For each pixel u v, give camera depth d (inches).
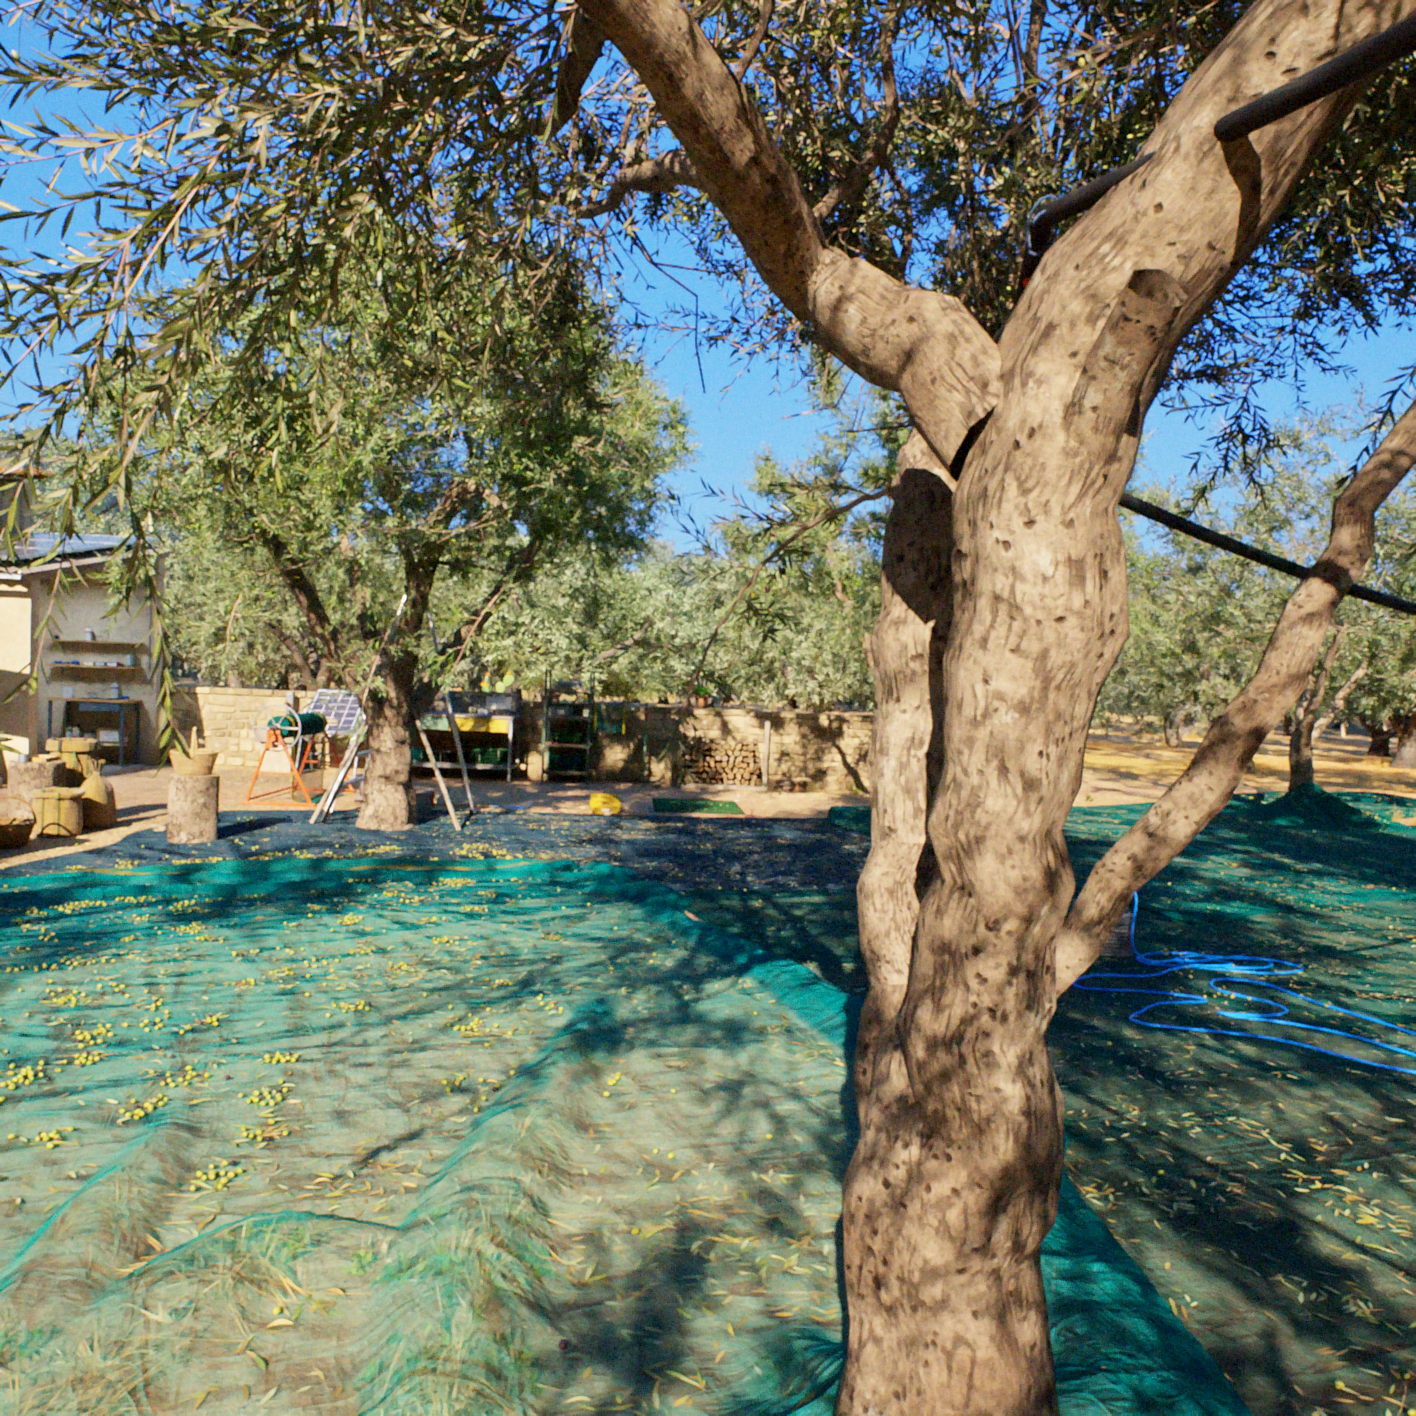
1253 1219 118.19
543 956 213.91
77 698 539.34
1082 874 338.64
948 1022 63.16
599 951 219.58
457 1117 136.17
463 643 386.89
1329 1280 106.39
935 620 76.19
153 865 289.69
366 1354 88.67
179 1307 88.70
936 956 64.14
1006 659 58.59
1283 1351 94.12
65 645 555.74
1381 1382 90.37
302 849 324.39
